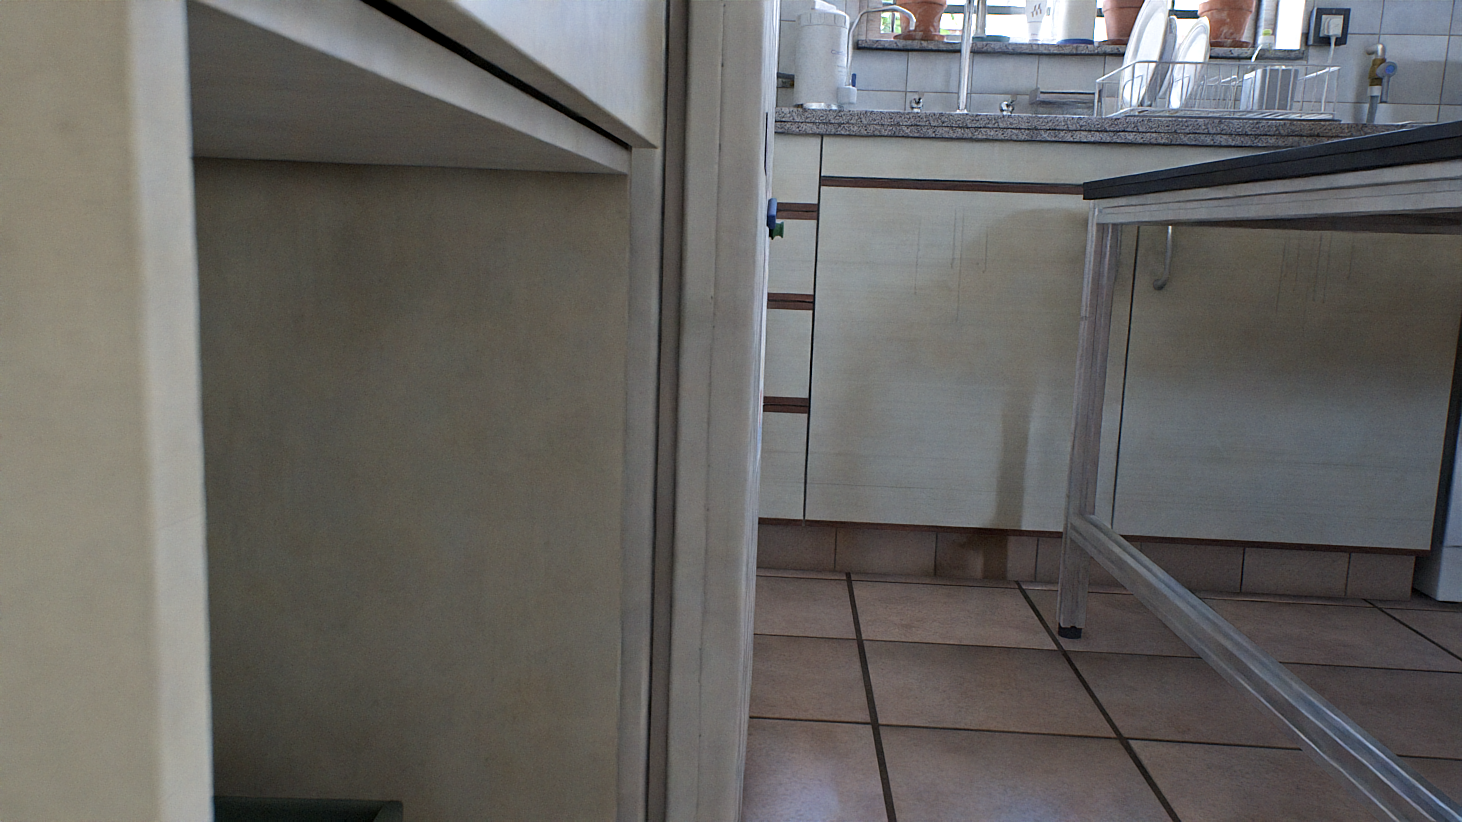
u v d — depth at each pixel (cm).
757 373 104.0
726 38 80.4
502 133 46.7
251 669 81.8
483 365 77.9
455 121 42.2
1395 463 217.8
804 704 164.5
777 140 213.7
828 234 215.8
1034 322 216.7
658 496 86.6
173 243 20.1
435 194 76.3
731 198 81.9
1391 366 215.1
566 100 50.2
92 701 20.3
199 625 21.6
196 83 33.7
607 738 81.5
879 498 222.9
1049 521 222.2
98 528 19.9
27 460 19.7
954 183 213.4
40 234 19.2
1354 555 225.4
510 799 82.5
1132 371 217.3
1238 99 264.3
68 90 18.8
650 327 83.6
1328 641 200.9
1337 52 261.9
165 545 20.3
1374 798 101.2
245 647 81.6
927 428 220.5
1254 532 220.8
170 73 19.8
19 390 19.6
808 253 216.5
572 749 81.7
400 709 81.8
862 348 218.8
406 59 31.7
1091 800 139.6
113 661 20.2
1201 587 227.7
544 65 40.5
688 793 88.8
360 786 82.8
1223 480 219.6
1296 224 185.9
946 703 166.9
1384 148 101.2
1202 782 145.6
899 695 169.1
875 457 221.8
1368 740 107.4
